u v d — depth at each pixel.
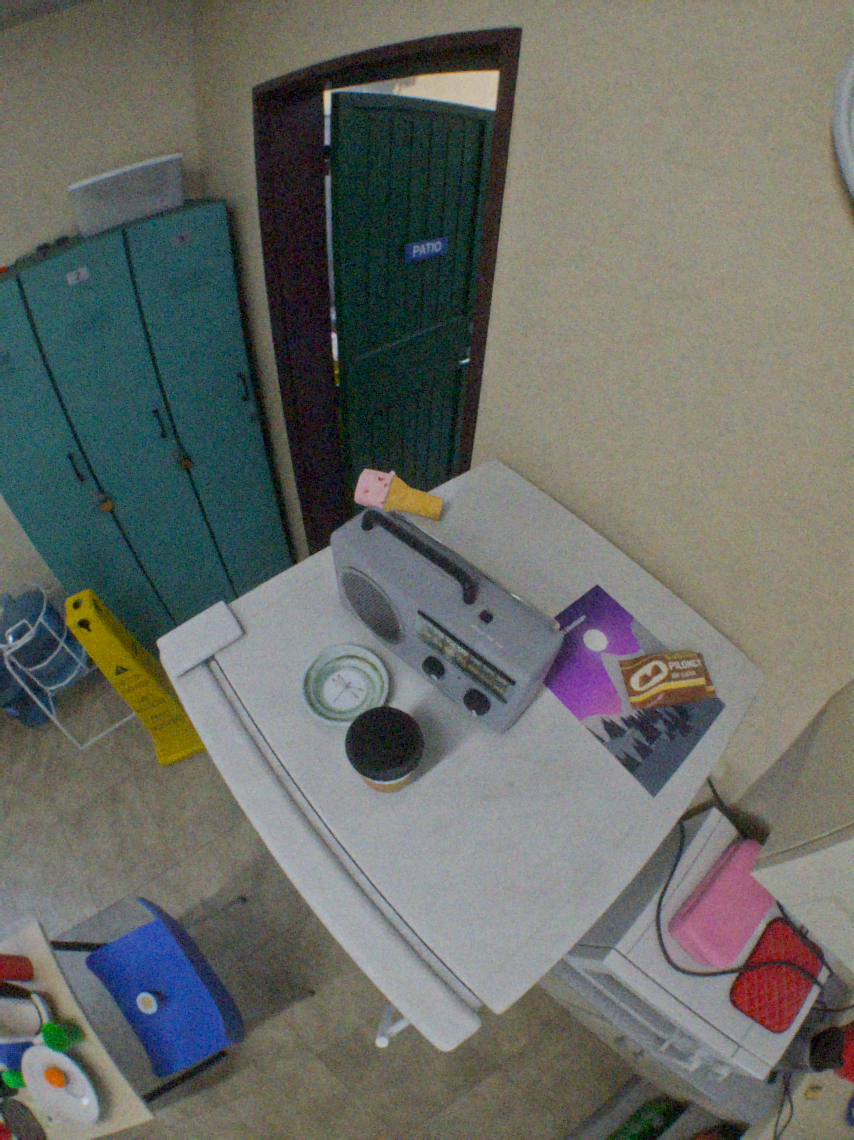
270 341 1.350
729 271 0.379
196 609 1.930
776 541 0.502
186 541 1.680
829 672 0.502
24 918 1.198
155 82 0.755
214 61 0.715
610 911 0.730
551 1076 1.084
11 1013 0.517
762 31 0.151
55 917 1.250
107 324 0.987
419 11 0.364
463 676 0.454
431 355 1.839
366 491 0.645
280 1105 0.954
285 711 0.492
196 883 1.484
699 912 0.538
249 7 0.504
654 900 0.616
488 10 0.316
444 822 0.431
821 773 0.390
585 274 0.520
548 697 0.521
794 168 0.249
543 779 0.461
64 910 1.282
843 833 0.272
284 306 1.238
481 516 0.694
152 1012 0.810
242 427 1.550
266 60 0.615
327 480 1.853
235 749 0.464
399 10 0.377
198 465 1.518
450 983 0.343
